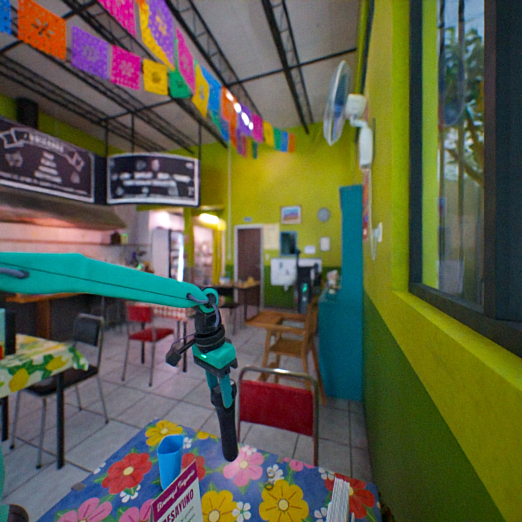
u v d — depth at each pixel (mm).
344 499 460
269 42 3489
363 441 1762
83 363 1597
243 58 3776
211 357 476
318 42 3489
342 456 1631
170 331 2811
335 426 1914
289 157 5824
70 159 4336
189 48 3592
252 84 4356
